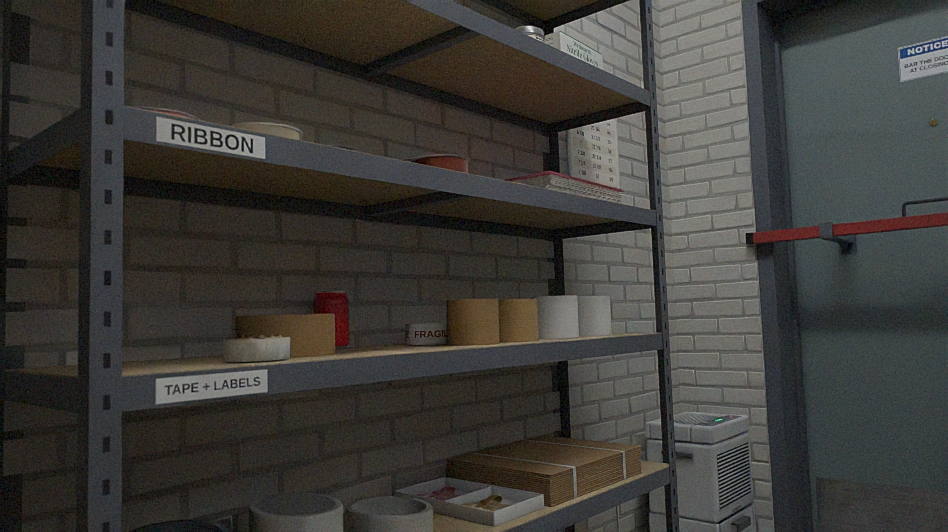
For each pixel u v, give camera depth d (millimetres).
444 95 1886
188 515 1286
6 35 1107
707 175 2747
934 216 2198
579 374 2270
